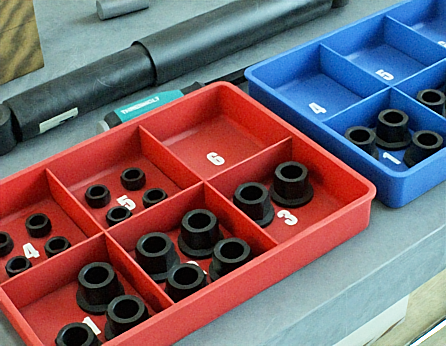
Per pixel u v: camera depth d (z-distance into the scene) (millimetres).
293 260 786
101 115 1015
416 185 857
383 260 809
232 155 939
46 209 883
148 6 1222
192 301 715
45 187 885
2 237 840
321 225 779
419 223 846
